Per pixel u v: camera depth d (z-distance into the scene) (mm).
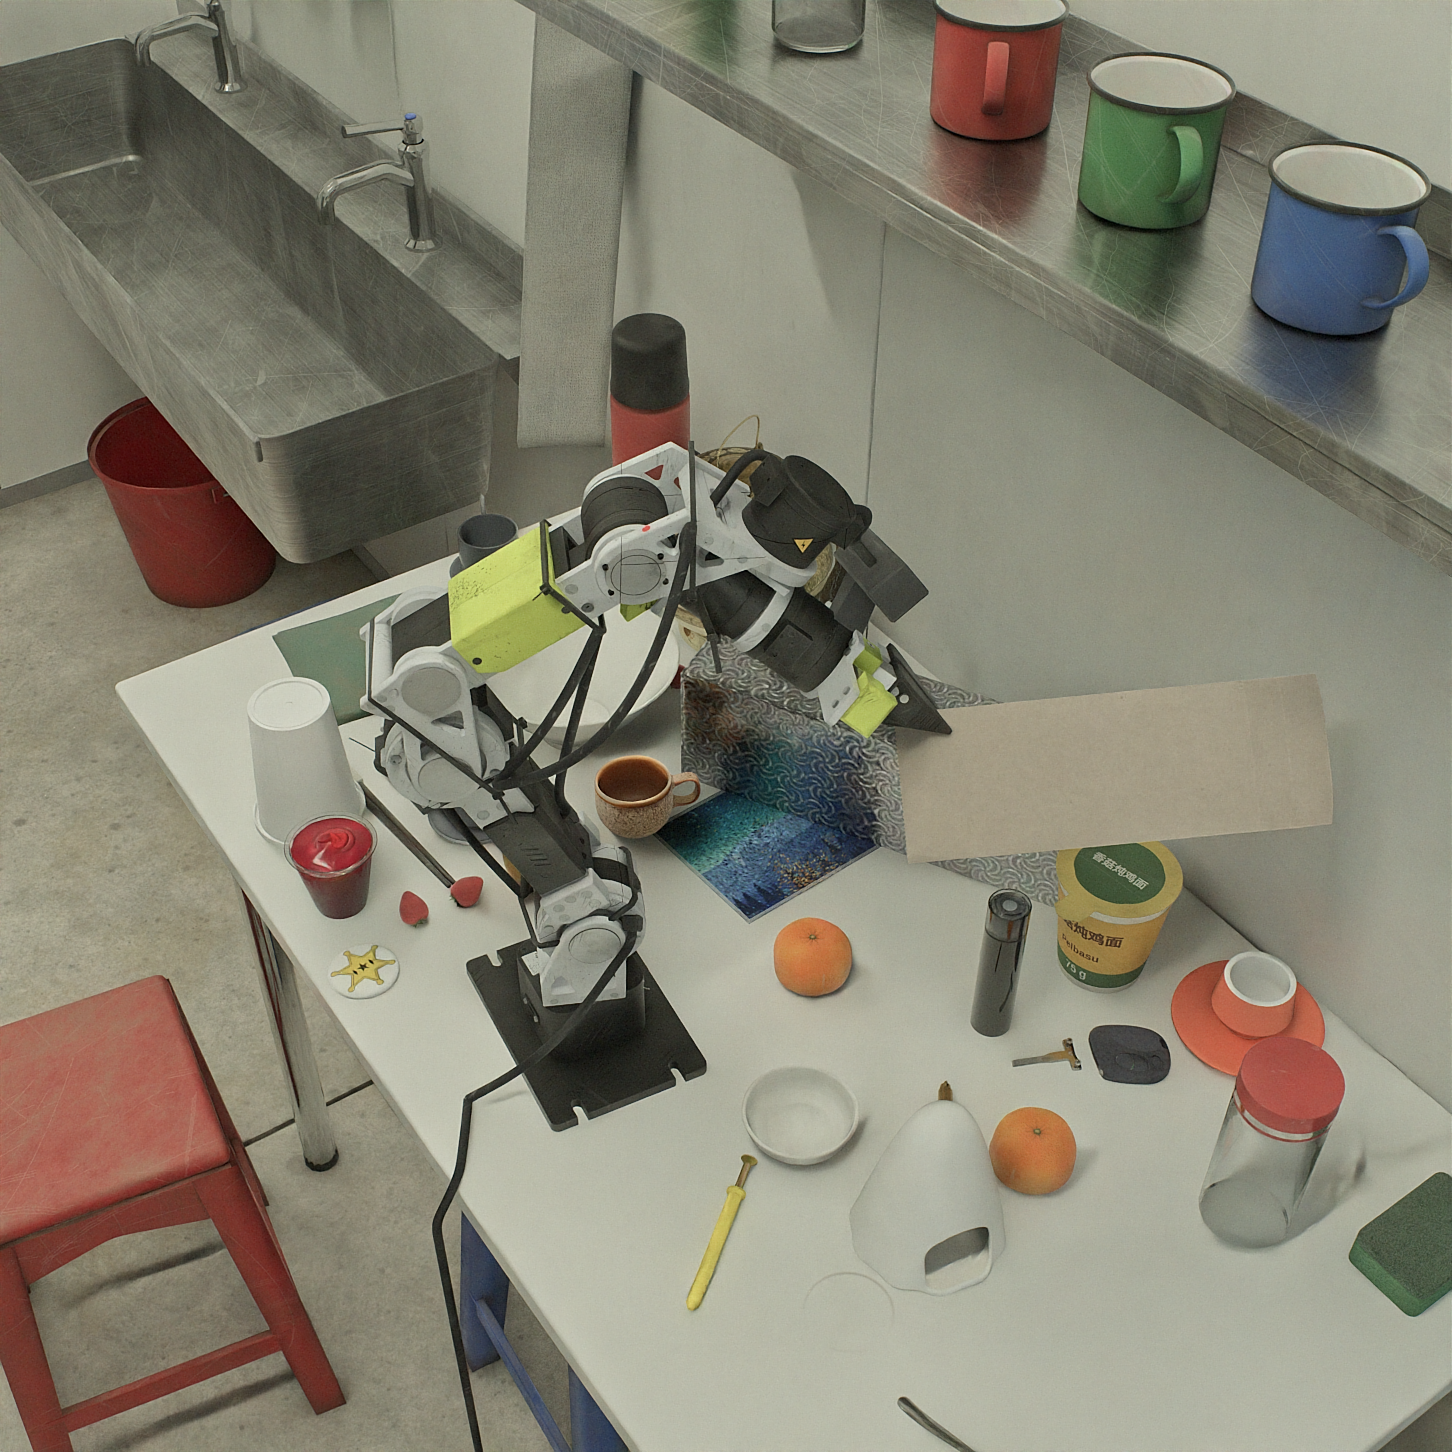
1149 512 1416
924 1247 1241
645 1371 1220
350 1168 2215
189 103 2623
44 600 3038
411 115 2136
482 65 2055
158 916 2517
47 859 2595
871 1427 1191
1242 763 1205
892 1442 1183
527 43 1949
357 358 2389
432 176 2284
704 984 1472
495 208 2170
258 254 2571
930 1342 1237
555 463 2307
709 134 1725
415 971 1480
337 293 2380
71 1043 1786
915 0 1387
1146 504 1415
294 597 3044
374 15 2244
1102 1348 1233
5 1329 1692
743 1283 1271
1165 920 1524
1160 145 1065
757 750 1580
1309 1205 1316
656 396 1723
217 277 2574
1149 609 1461
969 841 1218
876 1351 1232
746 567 1120
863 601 1178
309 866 1477
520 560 1151
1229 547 1356
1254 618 1363
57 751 2763
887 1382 1215
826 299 1671
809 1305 1258
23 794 2694
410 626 1177
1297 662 1342
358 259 2293
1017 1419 1194
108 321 2323
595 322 1964
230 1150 1719
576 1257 1286
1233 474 1323
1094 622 1527
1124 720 1212
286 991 1992
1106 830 1210
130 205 2745
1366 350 1002
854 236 1597
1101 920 1397
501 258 2171
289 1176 2206
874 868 1567
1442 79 1046
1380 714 1291
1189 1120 1373
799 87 1259
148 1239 2137
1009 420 1517
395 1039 1428
